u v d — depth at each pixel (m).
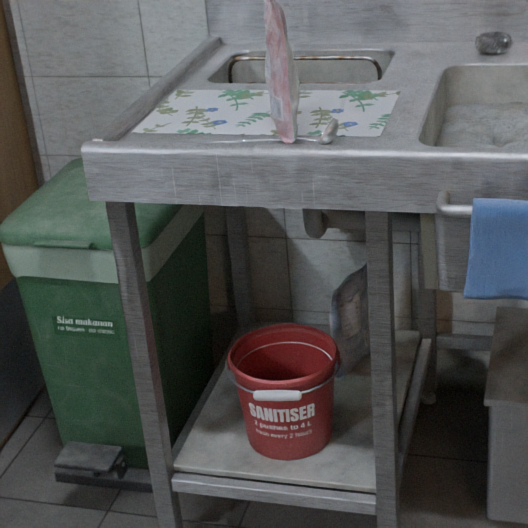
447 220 1.640
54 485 2.314
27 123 2.489
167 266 2.130
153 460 1.978
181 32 2.273
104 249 2.006
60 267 2.054
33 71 2.418
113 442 2.272
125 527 2.168
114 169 1.660
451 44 2.087
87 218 2.038
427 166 1.514
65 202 2.116
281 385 1.891
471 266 1.487
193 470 2.008
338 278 2.458
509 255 1.467
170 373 2.206
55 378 2.221
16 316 2.488
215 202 1.639
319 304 2.506
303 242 2.438
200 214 2.292
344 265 2.437
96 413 2.241
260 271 2.508
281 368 2.110
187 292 2.270
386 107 1.766
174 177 1.637
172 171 1.633
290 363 2.105
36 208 2.100
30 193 2.541
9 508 2.255
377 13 2.112
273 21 1.584
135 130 1.767
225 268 2.531
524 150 1.483
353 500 1.901
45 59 2.395
